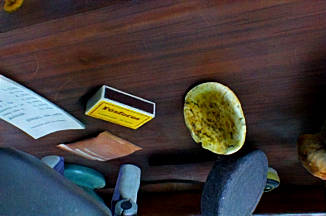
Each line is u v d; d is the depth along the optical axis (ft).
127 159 1.492
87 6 0.896
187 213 1.922
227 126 0.882
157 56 0.792
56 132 1.235
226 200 1.105
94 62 0.823
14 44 0.795
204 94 0.893
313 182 1.733
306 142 1.015
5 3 1.046
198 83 0.895
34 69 0.859
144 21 0.690
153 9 0.689
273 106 0.999
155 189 1.979
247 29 0.697
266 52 0.765
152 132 1.206
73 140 1.303
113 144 1.282
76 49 0.778
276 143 1.264
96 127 1.182
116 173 1.700
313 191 1.753
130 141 1.293
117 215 0.551
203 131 0.936
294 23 0.677
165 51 0.774
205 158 1.358
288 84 0.885
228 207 1.138
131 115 0.976
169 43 0.747
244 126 0.823
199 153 1.391
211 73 0.850
